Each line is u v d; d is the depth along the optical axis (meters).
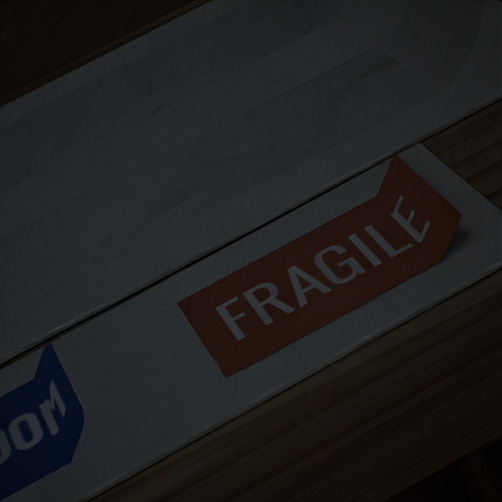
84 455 0.413
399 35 0.540
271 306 0.438
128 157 0.535
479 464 0.769
